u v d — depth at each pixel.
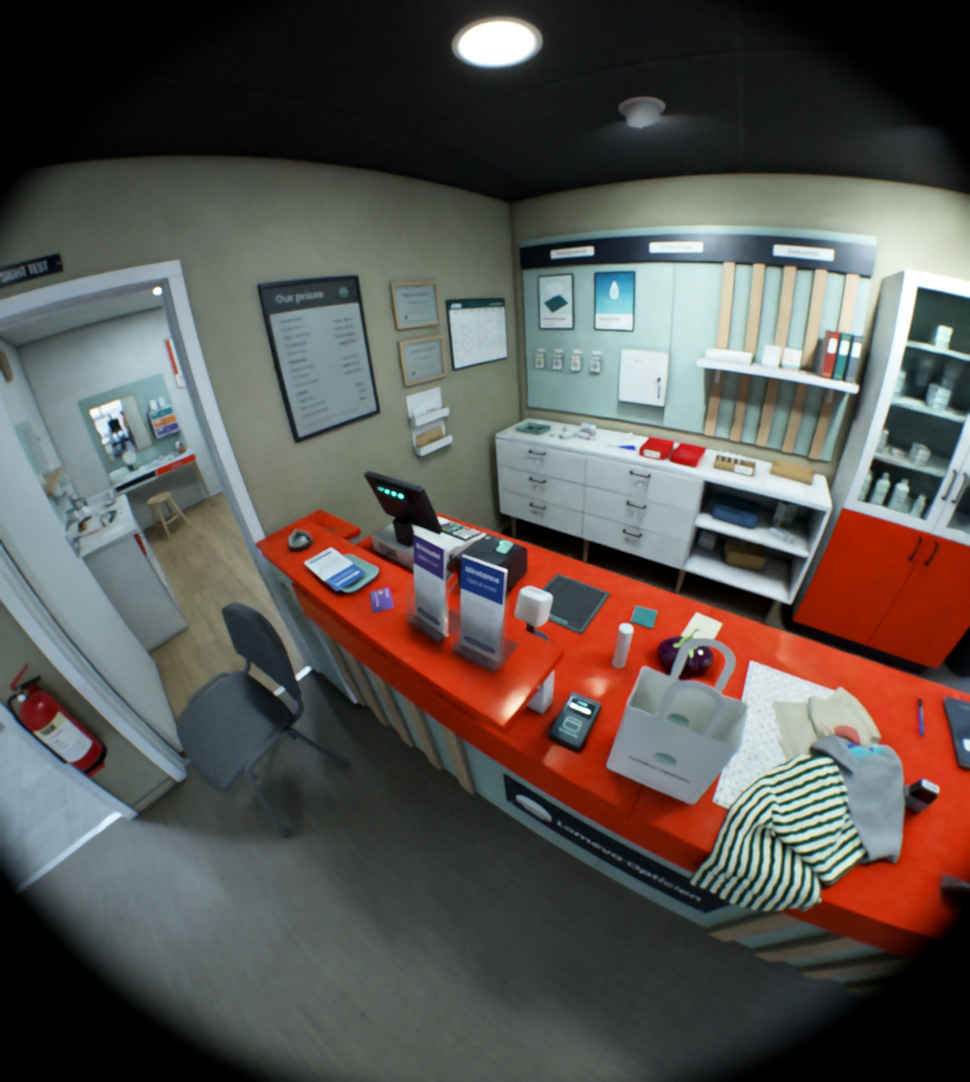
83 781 1.004
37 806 1.087
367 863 1.188
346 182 1.327
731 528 1.977
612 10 0.473
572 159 1.440
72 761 0.885
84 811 1.151
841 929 0.405
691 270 1.767
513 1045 0.658
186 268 0.999
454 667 0.753
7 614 0.771
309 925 0.965
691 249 1.686
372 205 1.471
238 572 2.938
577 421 2.716
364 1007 0.746
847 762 0.569
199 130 0.716
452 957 0.906
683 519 2.066
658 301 1.964
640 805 0.633
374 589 0.981
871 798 0.516
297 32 0.462
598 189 1.820
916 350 1.245
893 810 0.476
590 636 1.034
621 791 0.663
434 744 1.219
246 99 0.654
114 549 1.843
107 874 0.943
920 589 1.378
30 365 2.333
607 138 1.192
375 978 0.832
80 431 2.954
